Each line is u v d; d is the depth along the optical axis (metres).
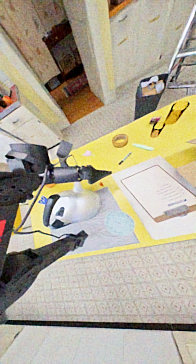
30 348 0.831
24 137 1.454
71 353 0.730
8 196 0.129
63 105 2.280
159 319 0.800
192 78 1.344
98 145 0.638
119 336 0.743
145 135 0.544
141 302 0.865
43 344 0.832
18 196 0.141
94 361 0.660
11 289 0.140
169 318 0.784
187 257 0.850
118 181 0.498
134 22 1.074
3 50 0.944
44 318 1.093
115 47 1.214
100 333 0.792
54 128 1.720
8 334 1.002
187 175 0.335
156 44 1.294
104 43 1.093
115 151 0.580
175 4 1.039
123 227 0.444
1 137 1.270
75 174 0.202
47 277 1.217
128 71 1.490
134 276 0.934
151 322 0.810
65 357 0.718
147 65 1.487
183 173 0.343
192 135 0.461
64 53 2.167
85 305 0.999
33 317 1.135
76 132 1.840
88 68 1.545
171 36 1.263
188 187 0.390
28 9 1.614
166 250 0.911
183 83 1.059
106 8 0.897
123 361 0.625
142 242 0.405
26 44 1.922
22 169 0.152
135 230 0.426
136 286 0.908
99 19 0.941
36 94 1.354
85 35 1.104
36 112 1.336
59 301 1.092
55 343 0.815
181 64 1.142
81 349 0.735
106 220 0.478
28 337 0.916
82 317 0.978
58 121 1.836
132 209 0.455
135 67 1.463
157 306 0.825
